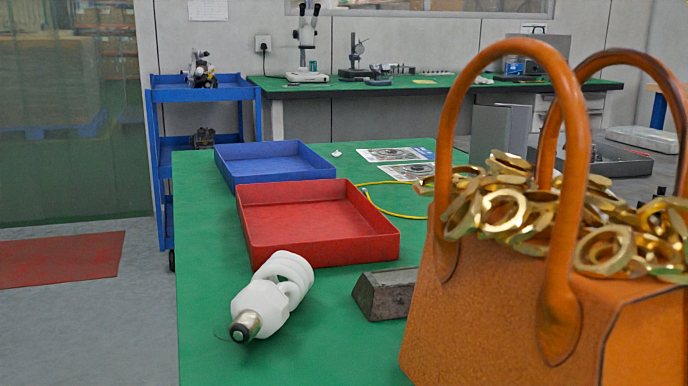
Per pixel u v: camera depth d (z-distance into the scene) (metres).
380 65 2.787
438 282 0.455
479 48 3.535
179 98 2.350
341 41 3.264
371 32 3.300
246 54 3.128
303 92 2.554
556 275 0.317
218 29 3.046
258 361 0.528
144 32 2.942
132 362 1.899
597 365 0.309
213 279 0.693
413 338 0.496
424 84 2.838
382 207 0.967
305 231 0.848
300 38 2.841
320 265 0.724
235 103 3.190
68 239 2.921
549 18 3.640
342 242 0.723
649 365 0.337
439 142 0.412
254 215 0.914
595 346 0.310
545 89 2.927
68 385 1.774
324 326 0.590
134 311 2.229
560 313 0.323
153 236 2.996
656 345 0.337
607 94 3.101
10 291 2.376
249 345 0.554
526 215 0.363
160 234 2.475
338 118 3.398
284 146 1.305
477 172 0.448
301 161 1.265
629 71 3.926
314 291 0.666
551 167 0.450
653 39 3.842
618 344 0.325
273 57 3.177
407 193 1.047
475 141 1.077
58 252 2.759
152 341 2.024
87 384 1.781
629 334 0.332
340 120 3.405
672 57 3.707
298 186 0.978
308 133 3.370
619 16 3.769
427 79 3.082
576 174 0.296
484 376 0.403
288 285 0.584
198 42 3.035
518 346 0.369
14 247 2.810
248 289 0.550
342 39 3.262
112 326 2.119
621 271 0.315
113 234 2.996
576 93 0.294
